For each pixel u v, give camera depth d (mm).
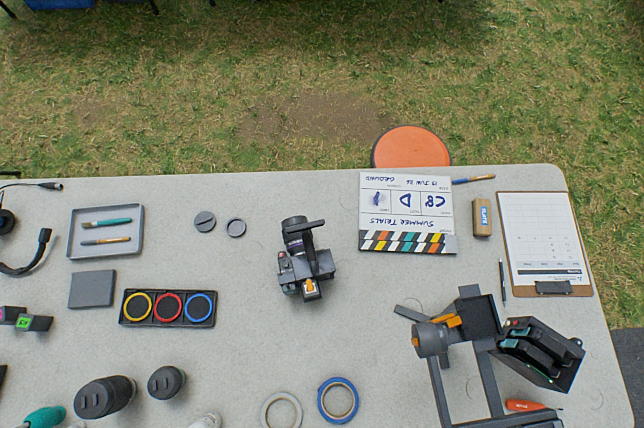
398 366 932
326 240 1045
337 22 2294
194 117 2039
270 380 917
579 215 1864
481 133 2026
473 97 2110
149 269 1010
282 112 2057
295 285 905
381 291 997
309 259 857
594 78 2152
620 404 906
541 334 715
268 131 2013
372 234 1036
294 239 941
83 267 1009
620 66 2204
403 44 2239
